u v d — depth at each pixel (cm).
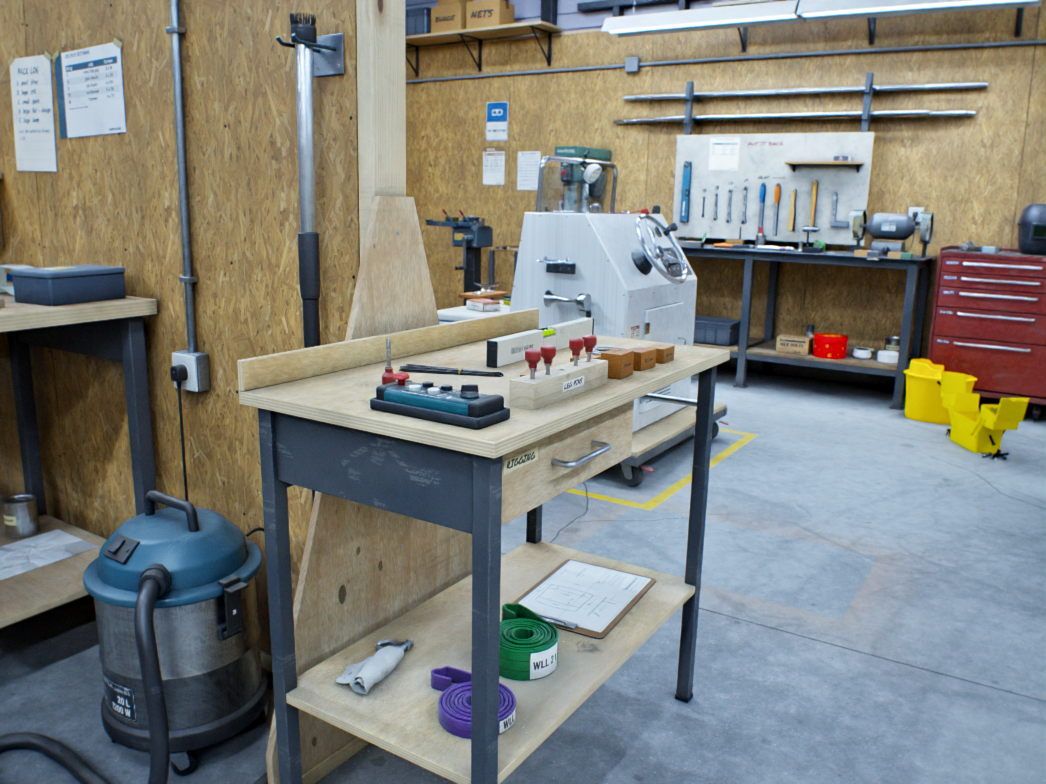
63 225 223.6
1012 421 392.9
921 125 518.8
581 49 633.4
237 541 173.8
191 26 183.0
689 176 582.4
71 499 245.9
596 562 204.4
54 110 217.1
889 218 495.6
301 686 149.3
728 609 246.0
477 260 670.3
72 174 217.3
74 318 187.2
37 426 242.9
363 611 174.3
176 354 198.7
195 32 182.6
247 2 172.5
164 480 217.8
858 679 209.6
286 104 171.4
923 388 465.5
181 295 200.6
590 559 206.1
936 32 505.0
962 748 182.0
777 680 208.9
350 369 154.5
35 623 227.7
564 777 172.0
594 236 348.6
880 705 198.4
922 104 516.4
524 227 366.0
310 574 159.8
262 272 183.8
